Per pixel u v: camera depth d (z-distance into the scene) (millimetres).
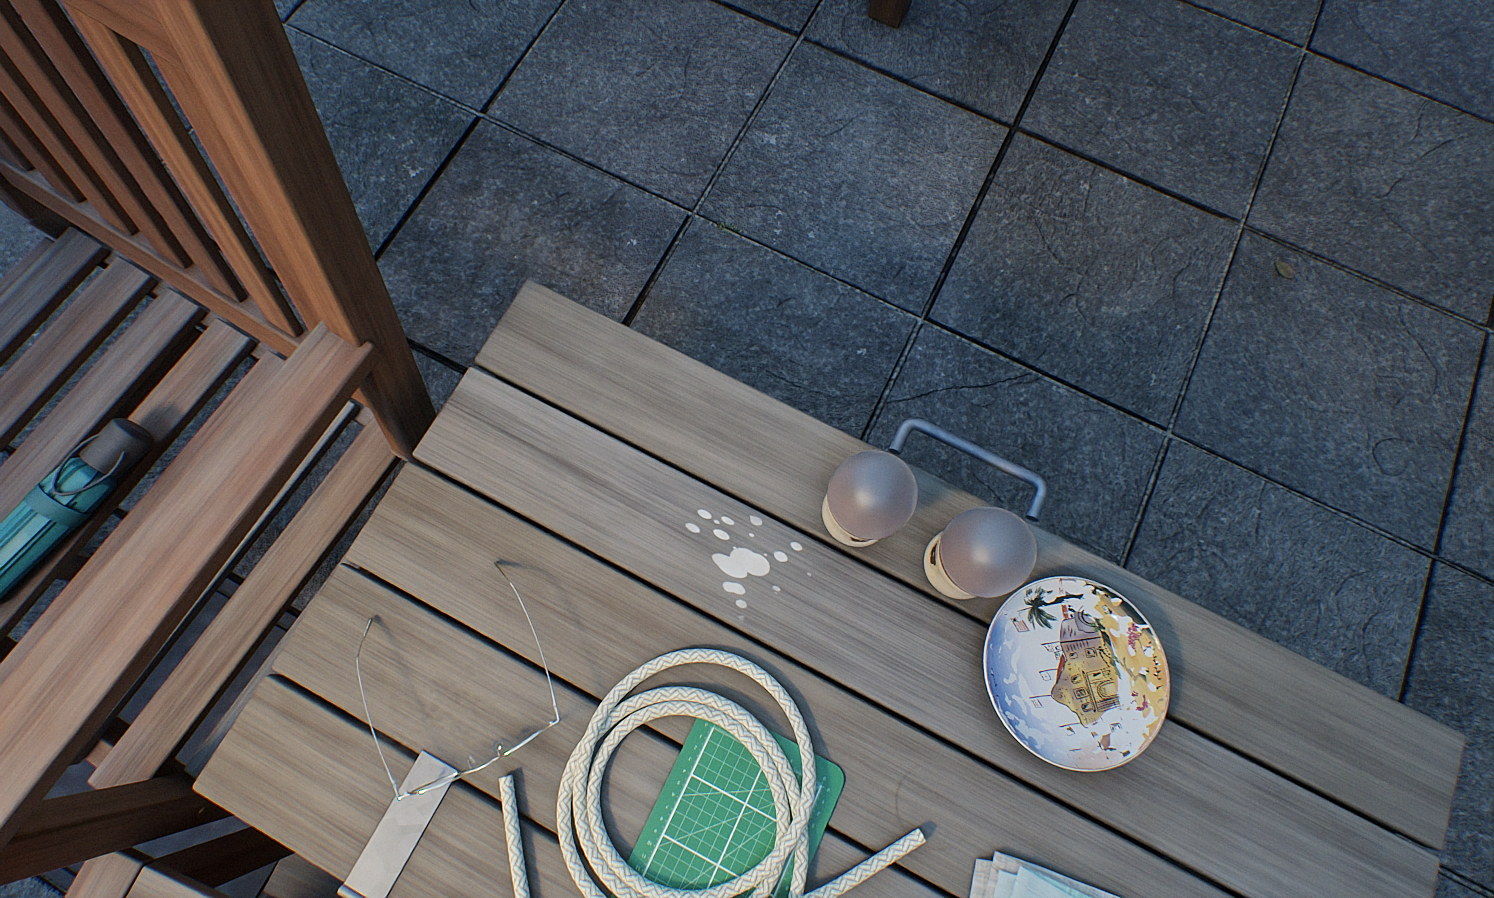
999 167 1414
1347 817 604
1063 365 1302
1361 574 1209
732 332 1306
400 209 1361
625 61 1465
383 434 815
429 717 610
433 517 657
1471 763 1131
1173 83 1478
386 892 573
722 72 1463
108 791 648
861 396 1278
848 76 1467
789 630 636
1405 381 1307
